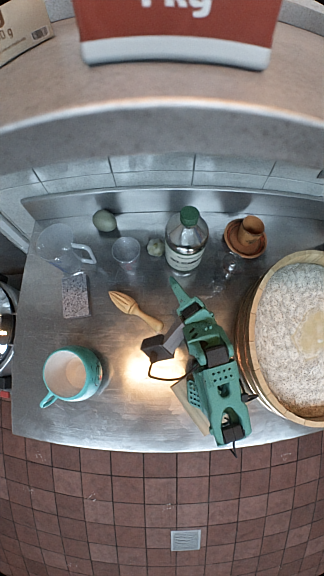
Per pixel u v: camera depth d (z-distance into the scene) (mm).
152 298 572
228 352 316
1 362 748
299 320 490
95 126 77
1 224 652
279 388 445
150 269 596
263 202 589
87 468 1143
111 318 558
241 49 68
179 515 1036
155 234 627
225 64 78
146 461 1165
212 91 70
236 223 621
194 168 512
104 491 1093
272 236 623
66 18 166
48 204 584
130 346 538
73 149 87
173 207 629
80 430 475
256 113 70
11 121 69
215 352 313
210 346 348
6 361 722
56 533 957
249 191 553
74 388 480
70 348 437
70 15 162
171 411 490
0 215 620
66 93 73
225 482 1105
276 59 90
